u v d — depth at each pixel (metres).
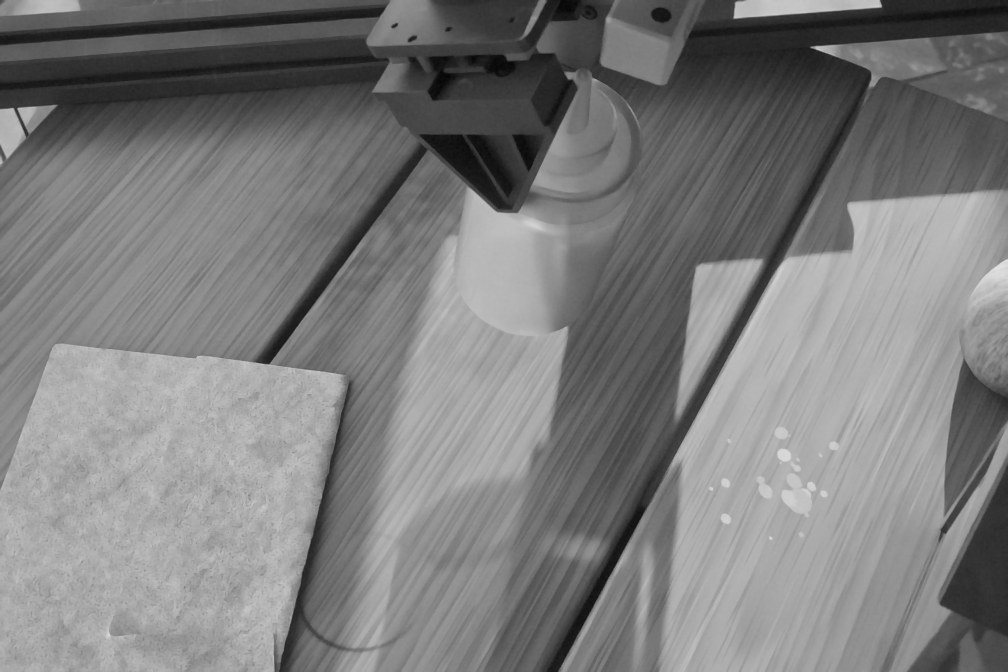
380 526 0.704
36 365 0.753
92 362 0.752
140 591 0.681
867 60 1.894
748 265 0.789
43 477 0.716
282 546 0.693
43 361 0.755
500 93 0.517
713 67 0.867
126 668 0.662
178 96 0.854
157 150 0.832
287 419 0.730
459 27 0.516
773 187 0.818
